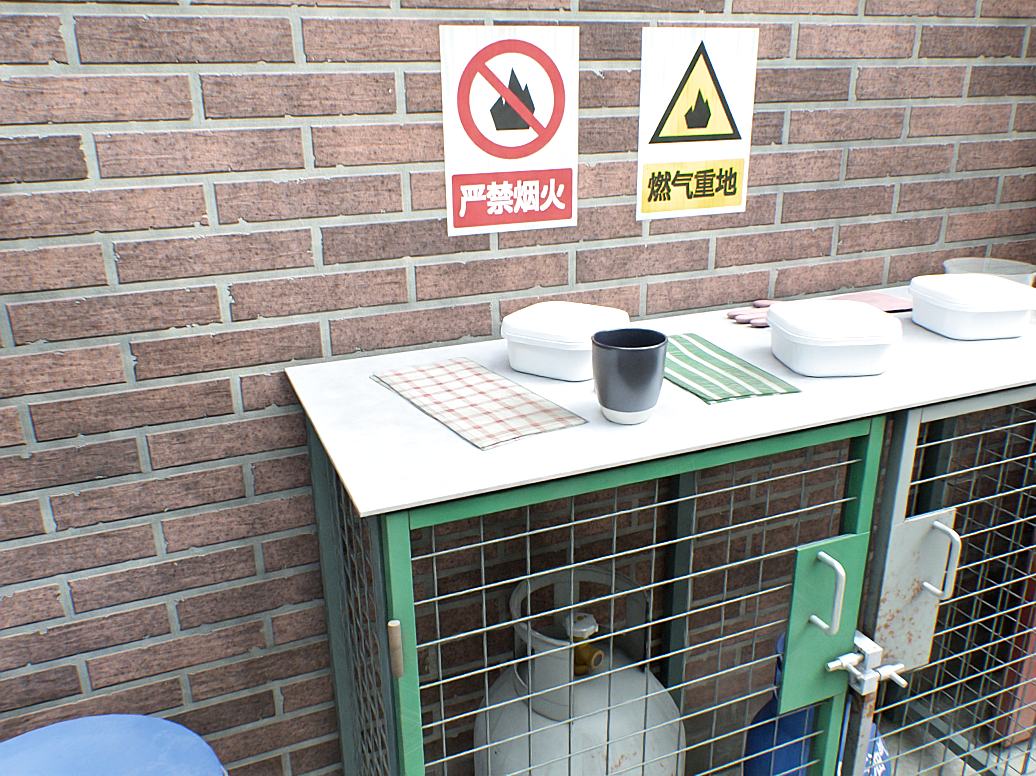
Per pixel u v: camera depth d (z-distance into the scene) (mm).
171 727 1128
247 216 1076
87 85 966
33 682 1156
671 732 1201
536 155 1196
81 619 1155
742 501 1560
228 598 1228
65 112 966
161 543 1165
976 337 1216
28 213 983
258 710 1305
